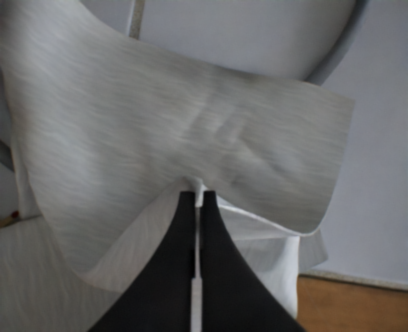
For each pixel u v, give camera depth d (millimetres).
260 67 460
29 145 421
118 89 440
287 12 471
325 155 432
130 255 372
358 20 465
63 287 416
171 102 438
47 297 414
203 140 433
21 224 419
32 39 430
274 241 418
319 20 471
